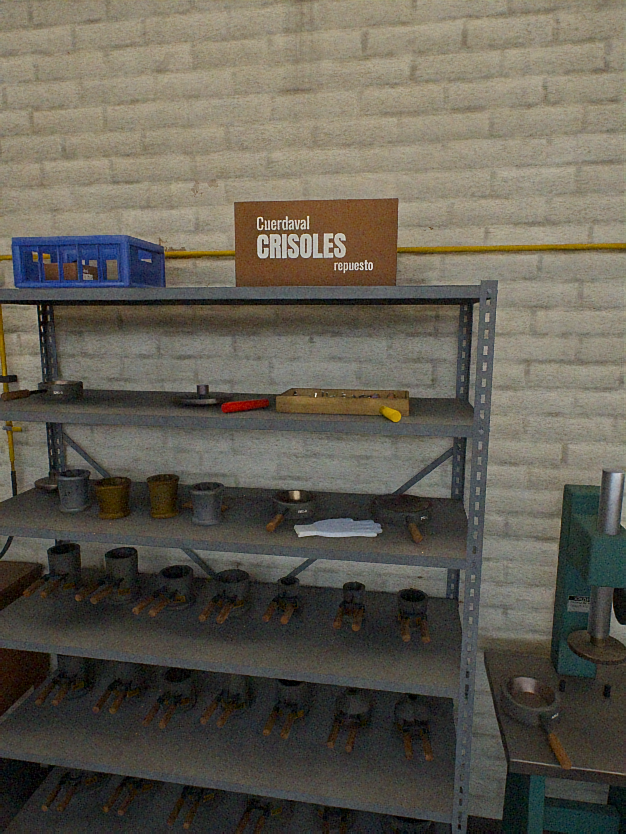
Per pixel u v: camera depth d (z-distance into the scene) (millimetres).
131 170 1906
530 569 1900
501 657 1733
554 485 1841
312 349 1908
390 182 1775
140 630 1731
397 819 1845
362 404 1490
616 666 1689
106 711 1923
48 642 1665
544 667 1683
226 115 1826
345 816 1838
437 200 1763
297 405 1520
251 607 1873
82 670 1992
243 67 1797
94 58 1866
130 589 1896
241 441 2000
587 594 1591
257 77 1790
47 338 2037
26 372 2100
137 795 2020
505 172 1714
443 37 1681
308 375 1921
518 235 1736
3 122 1955
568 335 1765
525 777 1504
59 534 1589
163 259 1774
